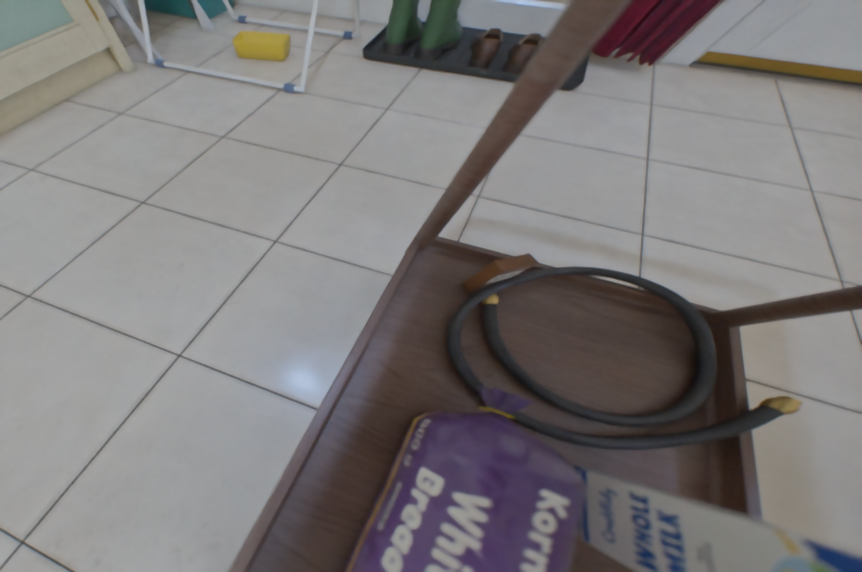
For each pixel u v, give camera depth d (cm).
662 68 92.9
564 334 36.5
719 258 56.7
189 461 40.5
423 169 70.0
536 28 98.0
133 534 36.7
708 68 92.3
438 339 36.3
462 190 29.7
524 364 34.7
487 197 65.3
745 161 70.7
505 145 24.1
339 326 50.3
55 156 73.3
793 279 54.3
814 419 42.6
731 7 80.5
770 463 40.0
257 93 87.2
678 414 30.6
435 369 34.5
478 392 32.0
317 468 29.7
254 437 41.9
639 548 19.5
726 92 85.8
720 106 82.3
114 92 88.0
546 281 40.4
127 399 44.6
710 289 53.4
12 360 47.7
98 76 90.2
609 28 86.6
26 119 80.7
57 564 35.4
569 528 18.1
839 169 69.1
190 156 73.0
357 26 98.5
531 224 61.3
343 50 100.4
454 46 98.5
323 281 54.8
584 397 32.9
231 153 73.5
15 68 71.3
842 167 69.4
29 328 50.5
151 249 58.7
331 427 31.5
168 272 56.0
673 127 77.6
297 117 81.0
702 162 70.6
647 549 19.1
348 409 32.4
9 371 46.9
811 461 40.0
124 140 76.4
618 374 34.1
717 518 16.7
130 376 46.3
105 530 36.9
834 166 69.6
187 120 80.6
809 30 80.5
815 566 13.2
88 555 35.7
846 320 50.2
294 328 50.2
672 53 92.3
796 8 78.0
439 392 33.2
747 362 46.8
